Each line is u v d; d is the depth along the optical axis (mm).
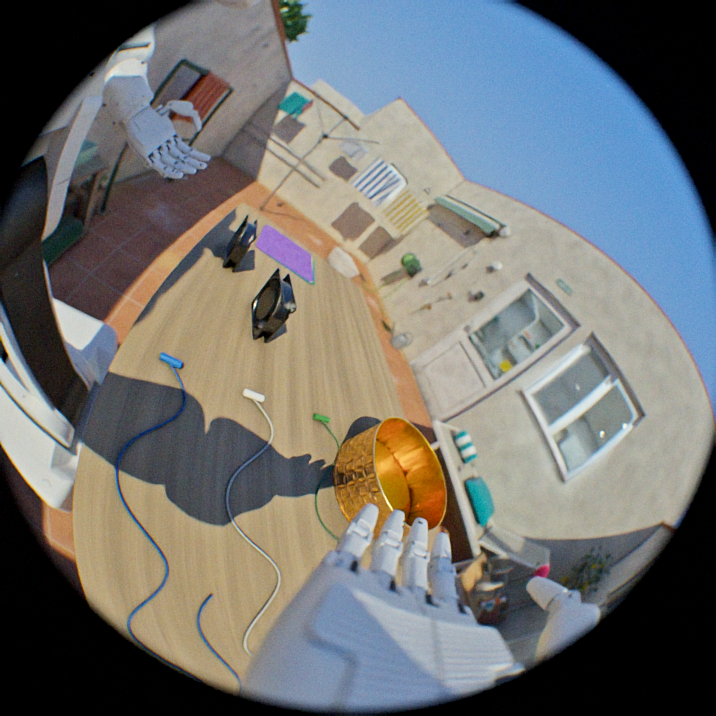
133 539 80
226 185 2444
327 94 4118
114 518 79
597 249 1635
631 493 577
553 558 847
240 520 177
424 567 81
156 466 149
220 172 2565
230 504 183
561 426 1567
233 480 205
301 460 290
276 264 572
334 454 340
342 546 81
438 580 73
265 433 277
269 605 116
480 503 1359
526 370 2065
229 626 69
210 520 155
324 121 2965
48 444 128
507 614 621
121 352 176
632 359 1086
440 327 3119
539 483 1420
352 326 685
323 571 55
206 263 372
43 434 124
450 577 74
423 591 60
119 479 108
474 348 2669
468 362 2659
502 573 1061
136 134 128
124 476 115
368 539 94
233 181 2706
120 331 709
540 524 1180
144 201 1144
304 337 476
